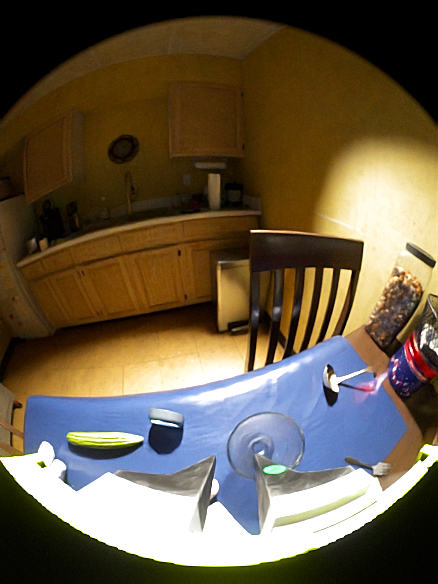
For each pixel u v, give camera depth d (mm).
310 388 308
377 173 321
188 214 1089
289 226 952
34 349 1064
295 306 528
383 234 398
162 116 967
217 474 177
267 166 963
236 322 1377
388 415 183
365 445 153
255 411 282
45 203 847
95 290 1173
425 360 153
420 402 148
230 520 81
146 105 834
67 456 132
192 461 199
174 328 1466
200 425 262
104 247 1024
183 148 1019
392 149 201
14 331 968
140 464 179
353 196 475
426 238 220
